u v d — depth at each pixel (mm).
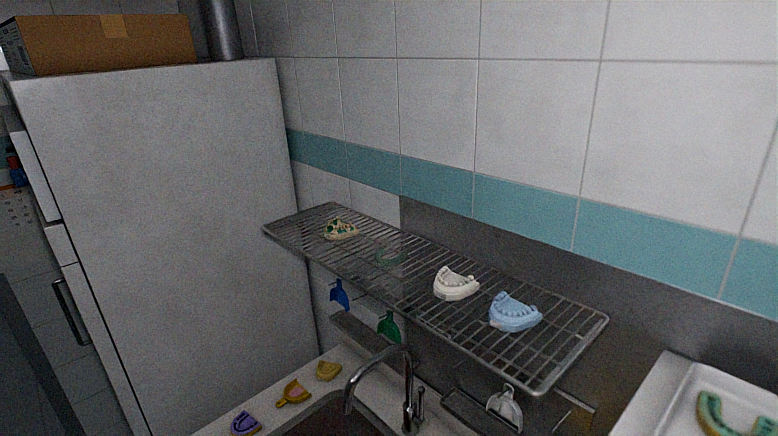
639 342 640
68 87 855
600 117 579
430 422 1092
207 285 1189
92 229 955
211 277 1191
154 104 971
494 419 946
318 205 1144
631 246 603
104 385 1771
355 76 938
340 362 1309
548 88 620
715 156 496
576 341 725
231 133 1115
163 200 1044
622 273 623
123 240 1007
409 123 859
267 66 1132
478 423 942
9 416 2282
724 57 461
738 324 533
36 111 831
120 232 997
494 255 802
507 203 741
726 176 494
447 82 755
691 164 516
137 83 937
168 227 1071
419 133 847
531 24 609
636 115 545
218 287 1215
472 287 721
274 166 1230
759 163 467
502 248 782
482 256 826
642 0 500
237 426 1087
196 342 1215
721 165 494
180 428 1257
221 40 1099
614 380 693
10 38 994
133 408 1143
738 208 495
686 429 485
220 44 1104
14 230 1419
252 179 1194
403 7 775
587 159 611
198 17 1467
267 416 1133
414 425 1050
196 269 1154
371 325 1245
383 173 974
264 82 1138
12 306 1475
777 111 443
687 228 542
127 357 1090
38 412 2299
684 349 593
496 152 724
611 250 627
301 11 1011
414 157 882
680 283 569
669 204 549
